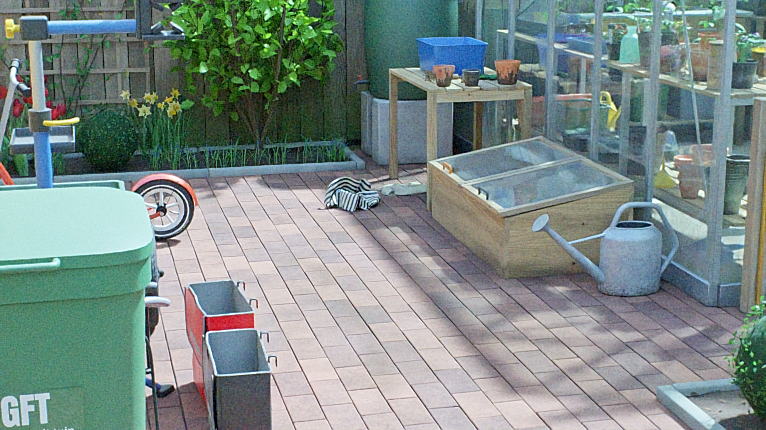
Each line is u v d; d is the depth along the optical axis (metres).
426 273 5.332
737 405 3.854
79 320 2.229
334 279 5.279
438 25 7.390
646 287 5.013
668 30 5.747
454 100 6.321
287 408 3.913
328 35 7.747
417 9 7.327
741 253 5.616
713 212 4.797
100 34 7.599
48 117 3.344
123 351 2.275
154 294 4.467
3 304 2.178
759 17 8.104
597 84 5.832
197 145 7.930
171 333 4.597
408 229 6.054
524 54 8.300
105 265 2.198
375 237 5.913
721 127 4.698
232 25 7.127
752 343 3.614
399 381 4.128
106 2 7.600
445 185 6.015
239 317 3.773
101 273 2.205
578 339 4.520
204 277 5.293
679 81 5.201
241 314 3.772
